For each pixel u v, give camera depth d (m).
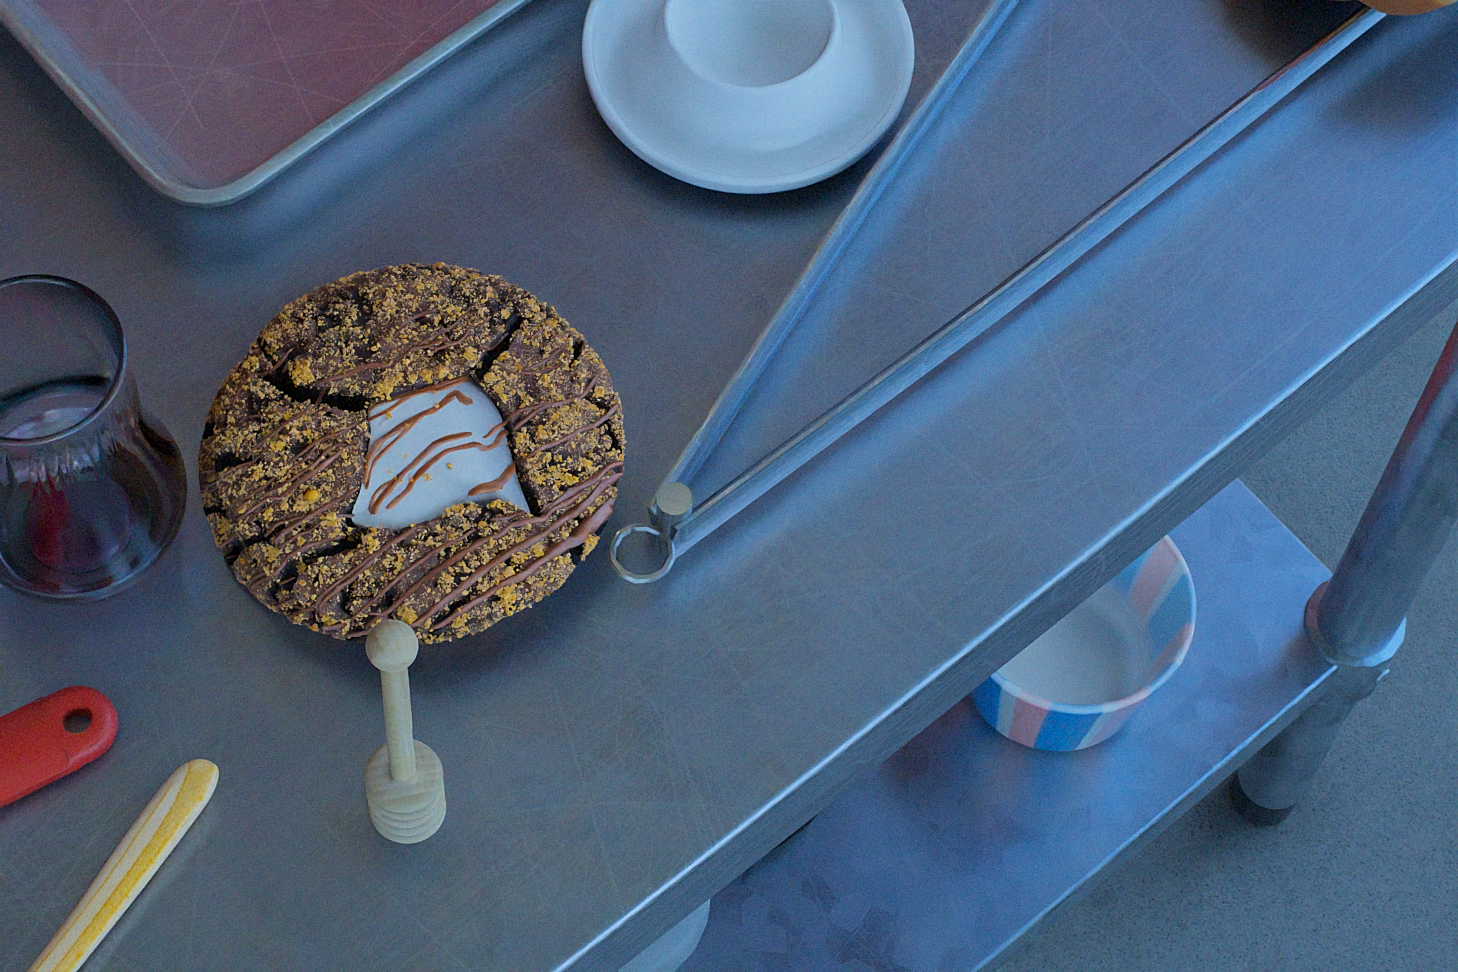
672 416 0.904
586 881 0.841
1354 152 0.955
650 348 0.914
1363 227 0.943
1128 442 0.907
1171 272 0.933
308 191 0.932
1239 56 0.968
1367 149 0.955
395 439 0.858
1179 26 0.972
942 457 0.902
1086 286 0.929
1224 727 1.565
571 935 0.834
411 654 0.752
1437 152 0.956
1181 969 1.759
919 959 1.505
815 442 0.893
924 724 0.901
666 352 0.913
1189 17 0.974
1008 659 0.913
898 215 0.937
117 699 0.858
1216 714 1.568
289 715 0.858
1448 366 1.348
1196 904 1.777
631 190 0.937
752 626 0.876
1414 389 1.931
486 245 0.926
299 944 0.830
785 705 0.866
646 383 0.908
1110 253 0.935
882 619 0.879
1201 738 1.562
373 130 0.942
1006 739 1.557
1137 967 1.759
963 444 0.904
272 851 0.841
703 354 0.913
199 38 0.953
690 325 0.917
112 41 0.951
